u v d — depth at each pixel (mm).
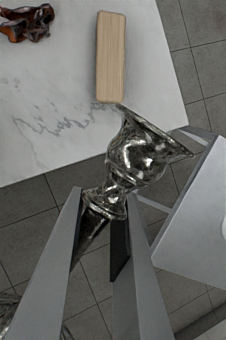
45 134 398
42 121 395
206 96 1462
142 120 92
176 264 710
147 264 97
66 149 412
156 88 455
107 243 1342
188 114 1432
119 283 98
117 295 96
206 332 1510
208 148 730
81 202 107
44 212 1214
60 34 391
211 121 1491
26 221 1190
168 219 711
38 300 68
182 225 704
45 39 385
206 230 734
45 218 1219
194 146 1467
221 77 1484
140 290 86
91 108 419
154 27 443
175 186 1450
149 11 437
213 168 721
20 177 392
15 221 1174
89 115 419
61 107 403
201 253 736
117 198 103
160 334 78
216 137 721
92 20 406
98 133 427
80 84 409
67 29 394
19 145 387
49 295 71
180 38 1368
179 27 1360
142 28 435
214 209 737
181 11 1354
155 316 81
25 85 382
